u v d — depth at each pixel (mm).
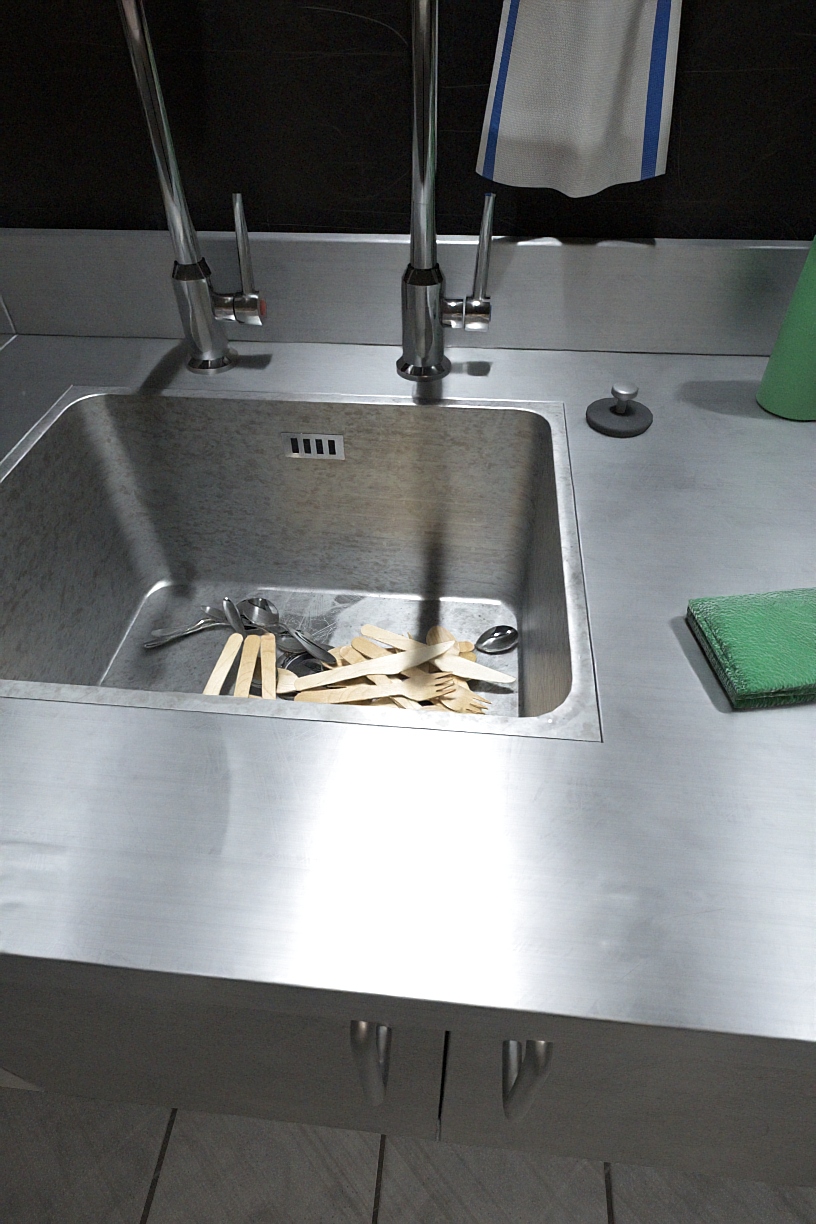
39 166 642
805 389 567
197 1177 941
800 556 466
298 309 687
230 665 687
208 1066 663
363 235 644
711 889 309
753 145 576
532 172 585
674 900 306
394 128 593
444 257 639
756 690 364
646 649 410
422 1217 908
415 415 629
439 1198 921
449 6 533
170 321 709
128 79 587
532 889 310
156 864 321
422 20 476
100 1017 567
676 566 461
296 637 719
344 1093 689
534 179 590
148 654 733
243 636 723
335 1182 935
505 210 629
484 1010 280
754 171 588
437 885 312
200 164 627
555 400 620
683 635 417
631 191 608
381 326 690
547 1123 692
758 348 668
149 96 524
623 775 350
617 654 407
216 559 782
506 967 288
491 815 336
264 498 714
